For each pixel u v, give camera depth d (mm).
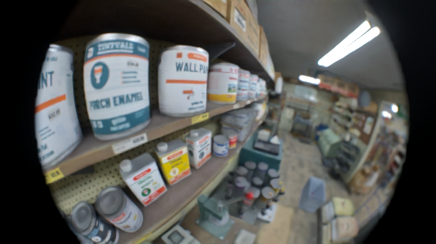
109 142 114
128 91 139
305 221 890
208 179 398
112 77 104
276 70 3448
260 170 1068
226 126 727
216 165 487
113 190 144
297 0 323
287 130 4909
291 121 4693
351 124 1643
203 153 471
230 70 451
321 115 3695
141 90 172
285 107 4722
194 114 296
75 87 83
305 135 4008
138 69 150
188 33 258
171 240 352
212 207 502
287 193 1614
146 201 222
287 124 4848
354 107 1483
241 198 430
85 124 130
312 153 2905
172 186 334
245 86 646
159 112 302
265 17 707
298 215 1062
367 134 892
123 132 142
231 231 547
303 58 1518
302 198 1321
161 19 154
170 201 269
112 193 134
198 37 295
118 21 93
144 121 192
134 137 151
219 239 473
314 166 2255
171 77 237
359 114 1313
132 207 154
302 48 1135
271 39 1192
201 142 439
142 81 171
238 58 567
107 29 94
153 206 229
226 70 445
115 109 122
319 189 1276
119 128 134
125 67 119
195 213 694
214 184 1037
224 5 174
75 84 80
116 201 122
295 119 4146
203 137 445
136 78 150
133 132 162
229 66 442
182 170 372
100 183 158
